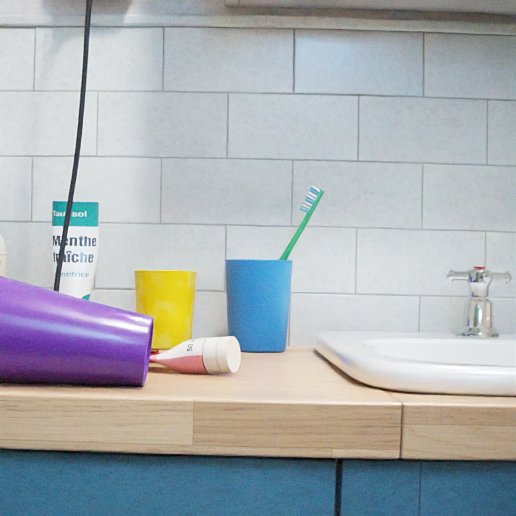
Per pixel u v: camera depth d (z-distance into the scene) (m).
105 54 1.104
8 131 1.115
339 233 1.098
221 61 1.097
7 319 0.677
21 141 1.114
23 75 1.111
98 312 0.691
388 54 1.085
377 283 1.098
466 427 0.634
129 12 1.108
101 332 0.681
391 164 1.091
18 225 1.119
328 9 1.094
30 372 0.688
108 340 0.680
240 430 0.643
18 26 1.107
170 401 0.645
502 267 1.088
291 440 0.642
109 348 0.680
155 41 1.100
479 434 0.634
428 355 0.964
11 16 1.105
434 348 0.965
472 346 0.968
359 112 1.090
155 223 1.110
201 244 1.108
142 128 1.106
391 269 1.096
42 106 1.111
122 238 1.113
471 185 1.086
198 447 0.646
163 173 1.107
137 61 1.102
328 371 0.831
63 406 0.650
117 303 1.116
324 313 1.103
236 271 1.007
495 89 1.079
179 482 0.668
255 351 1.005
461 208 1.088
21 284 0.701
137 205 1.110
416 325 1.097
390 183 1.092
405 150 1.089
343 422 0.639
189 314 1.032
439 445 0.636
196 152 1.103
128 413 0.647
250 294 1.000
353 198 1.095
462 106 1.083
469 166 1.085
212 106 1.100
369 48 1.086
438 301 1.095
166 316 1.018
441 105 1.084
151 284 1.018
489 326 1.013
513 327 1.091
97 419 0.649
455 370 0.676
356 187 1.094
